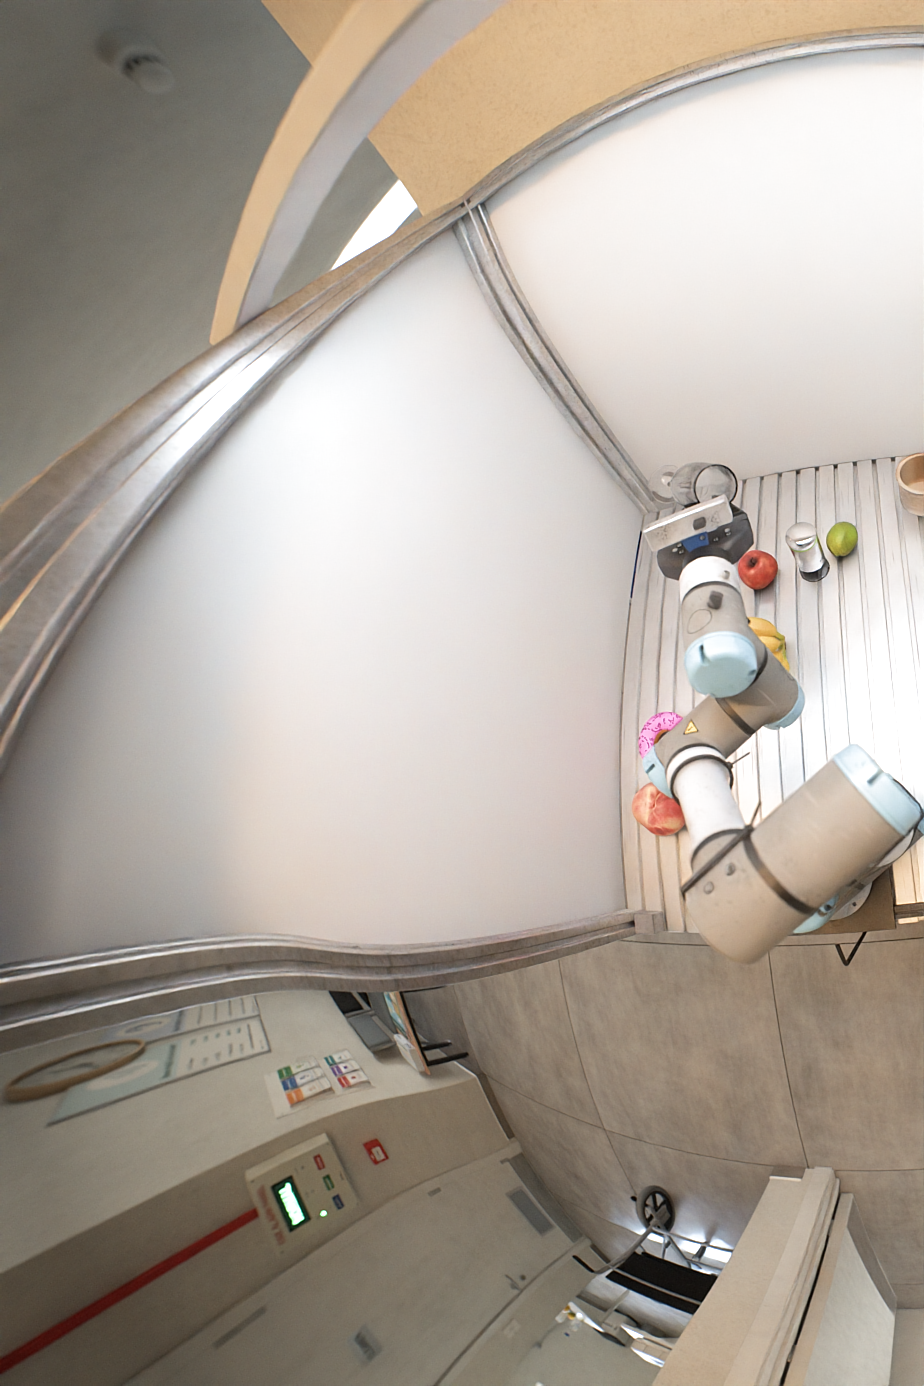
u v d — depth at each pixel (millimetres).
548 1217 660
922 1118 1251
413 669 324
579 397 570
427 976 231
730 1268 527
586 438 641
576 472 639
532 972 1337
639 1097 1231
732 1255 603
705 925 276
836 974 1384
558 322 417
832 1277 635
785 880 285
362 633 235
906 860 724
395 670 294
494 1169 621
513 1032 1251
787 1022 1340
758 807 305
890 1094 1277
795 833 292
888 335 622
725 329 553
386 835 253
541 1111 1143
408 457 256
